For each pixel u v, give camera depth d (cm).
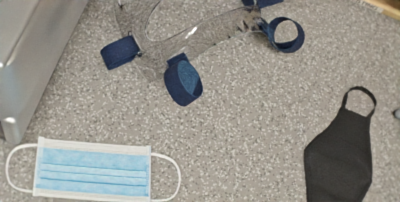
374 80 77.9
